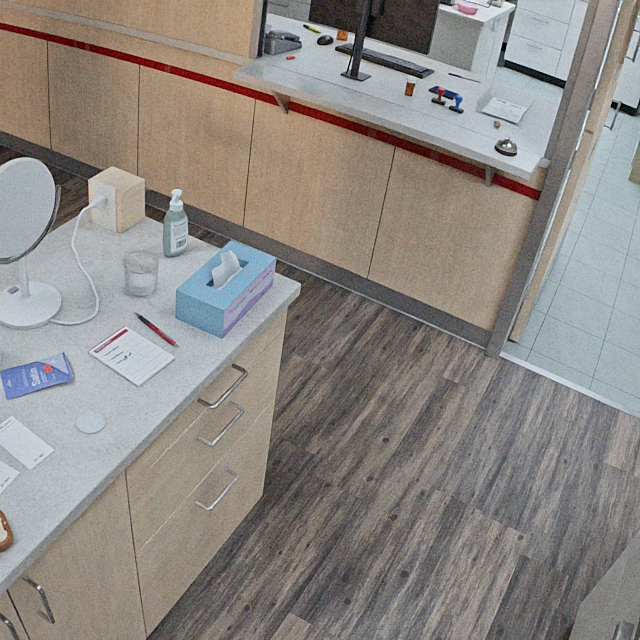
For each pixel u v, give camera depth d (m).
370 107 2.530
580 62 2.175
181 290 1.441
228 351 1.432
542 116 2.758
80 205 3.461
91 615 1.365
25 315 1.400
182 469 1.510
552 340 3.118
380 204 2.882
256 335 1.518
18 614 1.094
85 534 1.215
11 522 1.049
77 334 1.408
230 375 1.545
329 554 2.140
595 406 2.814
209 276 1.489
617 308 3.395
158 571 1.619
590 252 3.782
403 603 2.031
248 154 3.068
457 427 2.631
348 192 2.926
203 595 1.968
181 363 1.387
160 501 1.469
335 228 3.054
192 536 1.738
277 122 2.909
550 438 2.642
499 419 2.690
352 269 3.125
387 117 2.478
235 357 1.462
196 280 1.473
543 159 2.425
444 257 2.865
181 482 1.534
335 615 1.975
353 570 2.104
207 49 2.857
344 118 2.750
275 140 2.962
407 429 2.593
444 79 2.911
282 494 2.297
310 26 3.214
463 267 2.846
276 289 1.609
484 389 2.811
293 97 2.808
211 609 1.936
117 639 1.548
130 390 1.313
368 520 2.259
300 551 2.135
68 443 1.193
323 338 2.923
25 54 3.401
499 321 2.857
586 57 2.137
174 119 3.161
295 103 2.815
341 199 2.961
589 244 3.850
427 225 2.826
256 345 1.612
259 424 1.858
